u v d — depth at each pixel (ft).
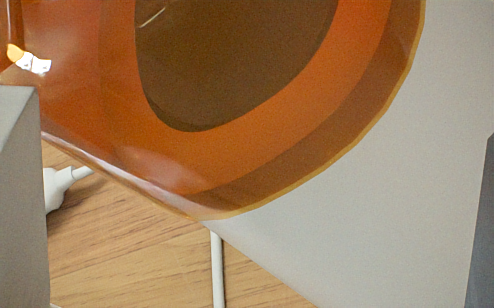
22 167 0.299
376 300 1.573
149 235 2.284
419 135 1.341
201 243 2.200
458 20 1.364
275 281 2.073
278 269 1.529
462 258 1.516
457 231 1.472
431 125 1.345
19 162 0.295
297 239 1.431
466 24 1.378
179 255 2.223
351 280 1.524
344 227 1.417
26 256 0.308
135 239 2.303
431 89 1.325
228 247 2.159
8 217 0.285
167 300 2.208
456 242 1.487
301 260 1.481
